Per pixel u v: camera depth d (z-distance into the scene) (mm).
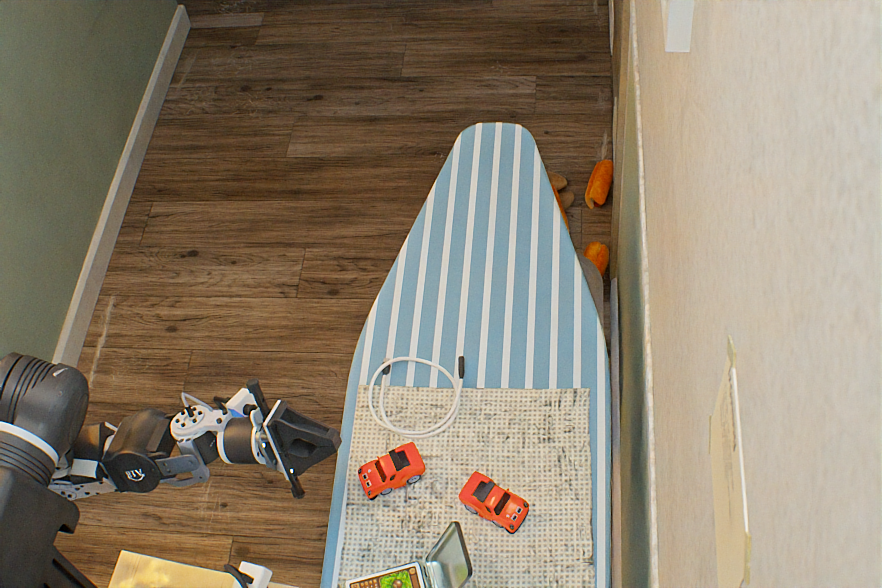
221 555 2215
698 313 837
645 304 1389
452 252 1579
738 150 632
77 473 1233
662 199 1198
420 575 1255
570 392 1425
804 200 445
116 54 2759
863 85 348
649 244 1408
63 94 2459
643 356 1503
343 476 1368
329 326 2560
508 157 1688
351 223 2750
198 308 2612
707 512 756
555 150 2866
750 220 587
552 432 1390
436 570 1266
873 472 332
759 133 557
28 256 2306
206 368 2505
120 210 2787
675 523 992
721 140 707
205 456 1229
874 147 336
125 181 2816
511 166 1676
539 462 1366
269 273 2666
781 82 494
